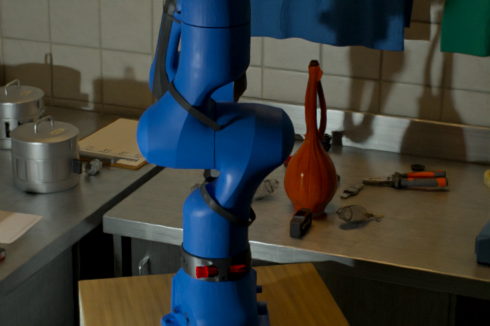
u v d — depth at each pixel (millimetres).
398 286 2212
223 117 1806
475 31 2528
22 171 2486
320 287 2082
